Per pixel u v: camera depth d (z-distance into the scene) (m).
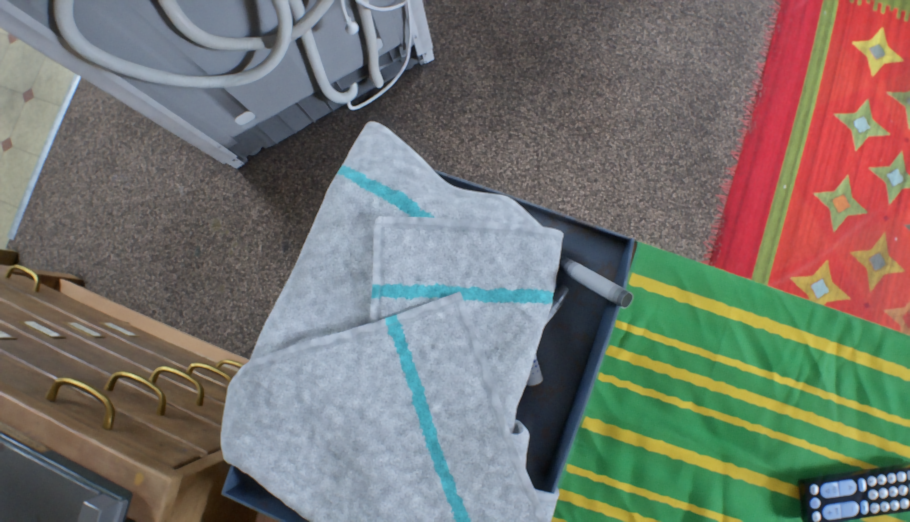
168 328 1.296
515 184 1.381
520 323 0.449
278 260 1.395
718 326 0.588
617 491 0.572
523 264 0.463
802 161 1.336
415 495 0.423
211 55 0.969
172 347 1.100
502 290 0.460
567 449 0.433
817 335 0.578
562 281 0.500
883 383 0.566
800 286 1.295
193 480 0.582
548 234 0.473
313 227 0.470
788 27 1.387
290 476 0.439
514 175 1.384
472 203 0.474
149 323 1.301
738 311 0.588
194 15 0.855
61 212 1.460
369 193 0.467
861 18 1.378
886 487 0.532
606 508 0.570
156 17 0.814
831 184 1.323
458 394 0.435
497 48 1.434
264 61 0.987
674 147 1.367
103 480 0.495
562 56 1.419
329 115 1.440
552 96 1.406
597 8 1.432
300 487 0.438
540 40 1.430
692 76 1.389
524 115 1.404
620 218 1.352
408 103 1.429
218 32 0.924
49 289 1.188
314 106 1.371
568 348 0.492
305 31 0.970
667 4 1.422
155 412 0.708
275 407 0.440
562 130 1.392
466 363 0.445
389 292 0.450
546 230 0.474
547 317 0.460
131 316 1.306
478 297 0.462
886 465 0.553
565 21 1.433
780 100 1.362
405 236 0.457
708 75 1.387
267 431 0.441
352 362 0.452
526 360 0.441
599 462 0.577
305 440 0.440
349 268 0.457
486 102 1.415
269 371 0.442
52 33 0.726
